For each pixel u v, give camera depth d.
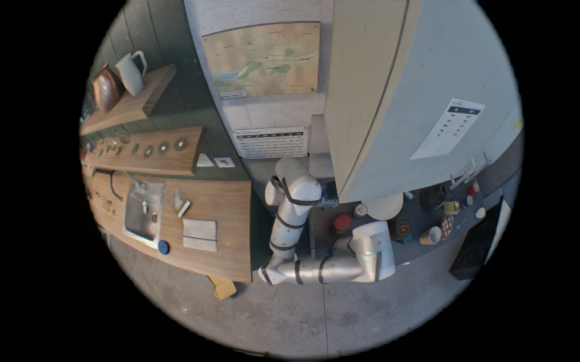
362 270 0.420
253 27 0.366
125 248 1.155
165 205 0.864
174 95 0.489
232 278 0.657
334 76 0.429
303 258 1.479
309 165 0.911
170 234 0.755
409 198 0.910
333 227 0.810
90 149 0.499
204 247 0.739
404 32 0.127
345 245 0.619
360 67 0.254
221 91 0.510
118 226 0.671
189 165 0.516
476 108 0.187
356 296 1.185
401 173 0.340
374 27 0.181
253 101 0.579
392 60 0.160
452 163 0.349
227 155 0.786
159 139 0.581
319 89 0.560
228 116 0.621
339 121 0.418
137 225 0.841
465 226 0.739
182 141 0.575
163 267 1.199
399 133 0.227
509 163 0.822
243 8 0.334
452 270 1.029
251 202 0.952
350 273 0.433
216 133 0.661
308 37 0.402
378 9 0.158
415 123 0.212
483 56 0.113
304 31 0.388
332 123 0.499
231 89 0.509
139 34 0.280
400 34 0.135
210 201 0.915
